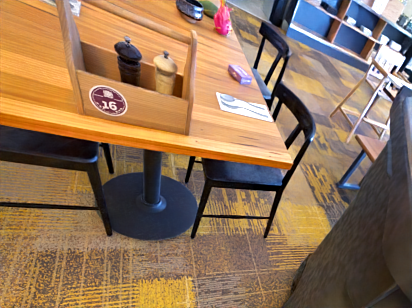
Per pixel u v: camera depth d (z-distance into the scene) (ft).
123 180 4.640
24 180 4.000
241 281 4.555
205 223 4.954
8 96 1.890
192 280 4.182
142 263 3.998
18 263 3.358
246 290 4.494
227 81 3.495
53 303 3.256
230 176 3.771
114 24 3.078
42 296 3.255
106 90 1.983
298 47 15.252
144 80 2.384
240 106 3.145
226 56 3.966
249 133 2.965
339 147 9.533
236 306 4.244
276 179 4.193
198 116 2.736
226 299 4.241
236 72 3.582
